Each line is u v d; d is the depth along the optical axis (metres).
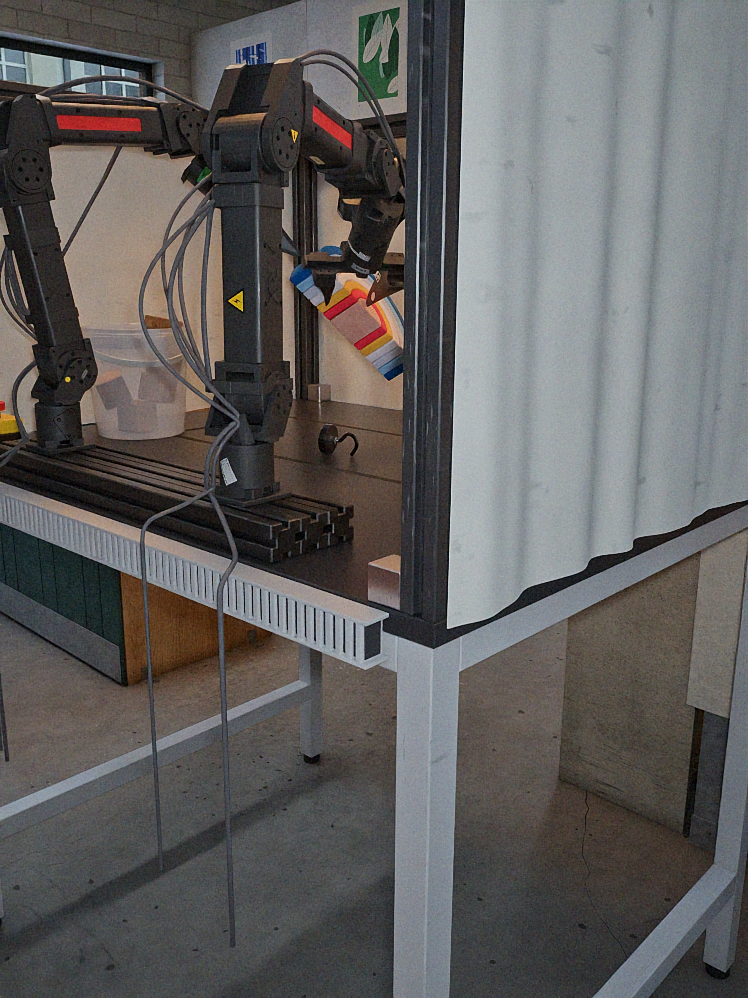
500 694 2.674
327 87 3.746
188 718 2.521
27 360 1.627
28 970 1.612
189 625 2.837
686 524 1.063
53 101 1.229
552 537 0.860
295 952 1.657
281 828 2.026
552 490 0.846
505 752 2.351
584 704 2.138
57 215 1.630
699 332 1.002
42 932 1.704
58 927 1.717
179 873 1.873
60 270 1.222
